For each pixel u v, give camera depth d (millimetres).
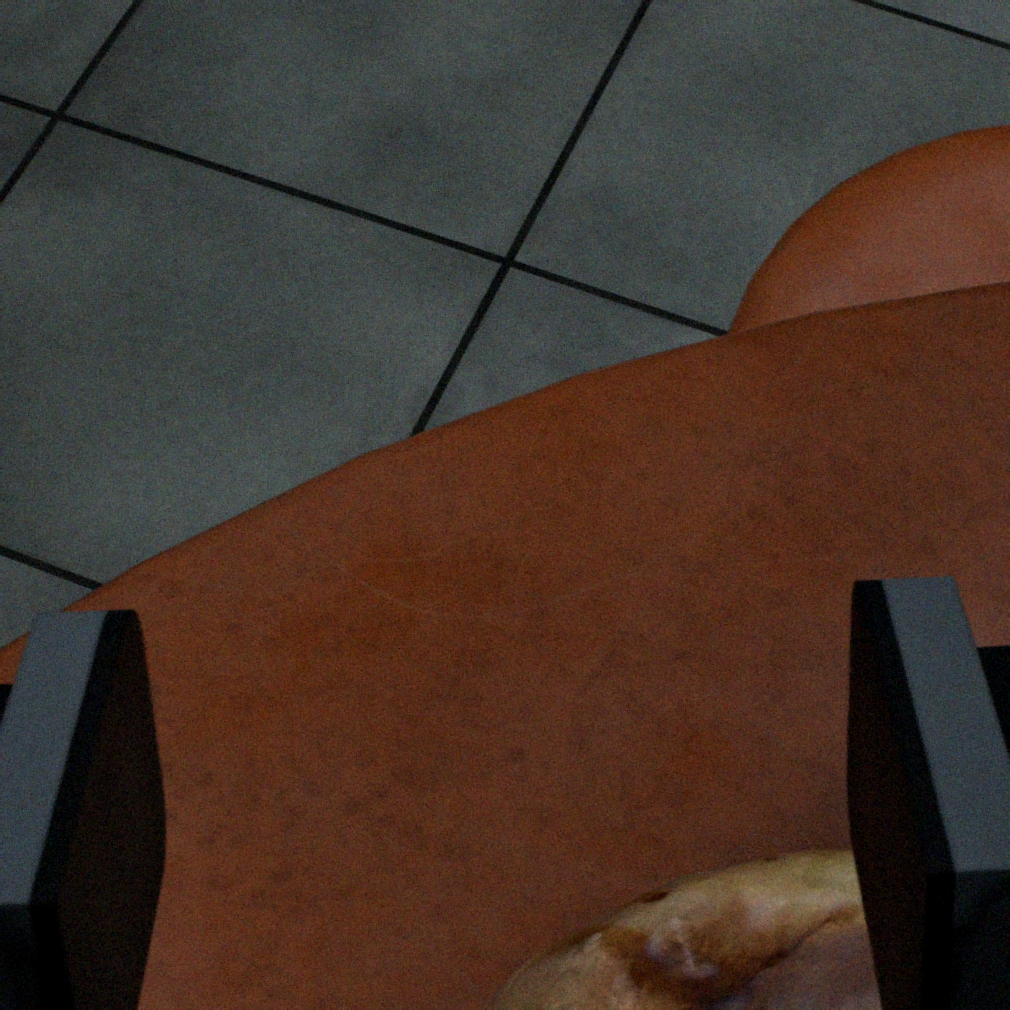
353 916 448
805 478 499
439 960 443
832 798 460
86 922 156
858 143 1554
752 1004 363
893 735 157
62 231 1517
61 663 171
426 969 442
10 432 1435
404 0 1623
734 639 479
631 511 495
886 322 521
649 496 497
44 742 162
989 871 143
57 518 1402
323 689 473
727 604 483
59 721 164
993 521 493
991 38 1605
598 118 1565
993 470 500
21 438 1432
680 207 1525
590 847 455
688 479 499
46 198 1531
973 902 144
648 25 1610
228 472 1419
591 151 1550
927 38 1605
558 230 1515
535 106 1571
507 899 449
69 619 176
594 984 363
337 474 501
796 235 928
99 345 1469
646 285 1491
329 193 1532
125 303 1486
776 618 481
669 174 1540
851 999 364
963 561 488
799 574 487
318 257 1504
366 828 457
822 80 1584
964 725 156
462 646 478
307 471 1419
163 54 1598
